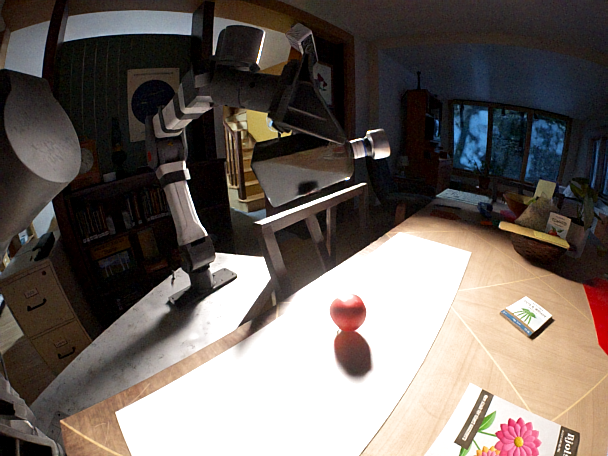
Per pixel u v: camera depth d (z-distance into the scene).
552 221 0.552
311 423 0.232
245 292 0.590
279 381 0.291
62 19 0.424
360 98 2.623
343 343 0.357
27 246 0.757
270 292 0.664
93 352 0.340
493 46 1.588
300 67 0.237
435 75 3.134
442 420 0.216
